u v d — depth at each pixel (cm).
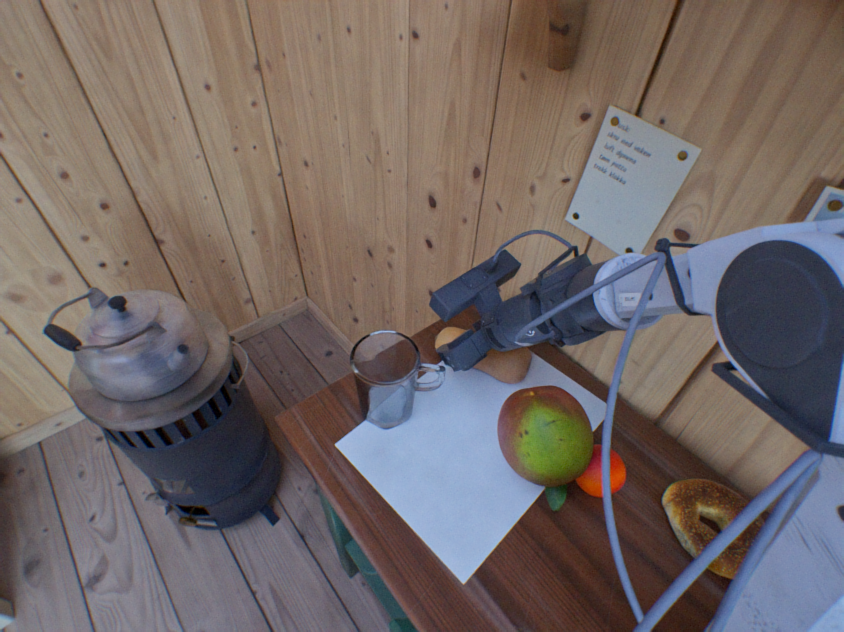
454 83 60.7
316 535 108.4
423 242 84.3
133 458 81.4
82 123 89.5
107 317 68.6
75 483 114.7
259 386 136.8
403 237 90.0
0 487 113.4
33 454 119.6
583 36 44.8
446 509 50.2
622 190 48.5
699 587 45.9
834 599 18.5
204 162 108.9
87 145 92.1
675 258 26.9
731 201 41.2
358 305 124.7
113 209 102.1
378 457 54.1
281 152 117.5
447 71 60.7
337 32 76.5
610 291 33.6
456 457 54.5
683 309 26.3
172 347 70.3
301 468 119.7
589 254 56.2
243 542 106.7
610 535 24.6
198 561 103.6
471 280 52.6
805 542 19.6
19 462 117.9
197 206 114.0
